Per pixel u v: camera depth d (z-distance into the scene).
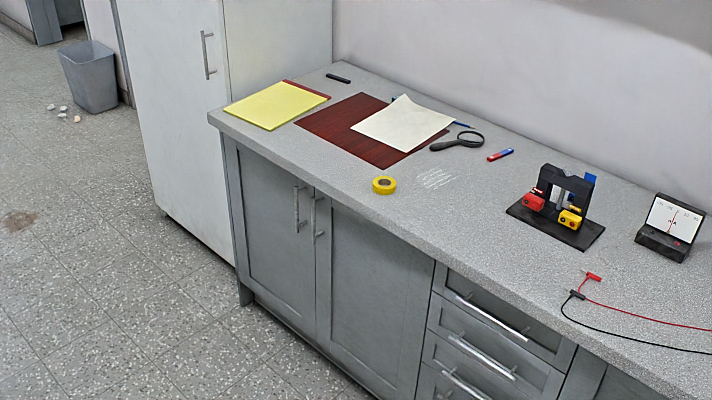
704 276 1.362
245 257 2.257
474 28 1.825
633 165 1.649
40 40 4.615
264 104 1.961
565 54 1.654
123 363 2.222
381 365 1.916
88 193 3.079
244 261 2.277
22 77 4.173
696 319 1.252
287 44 2.124
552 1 1.615
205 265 2.671
